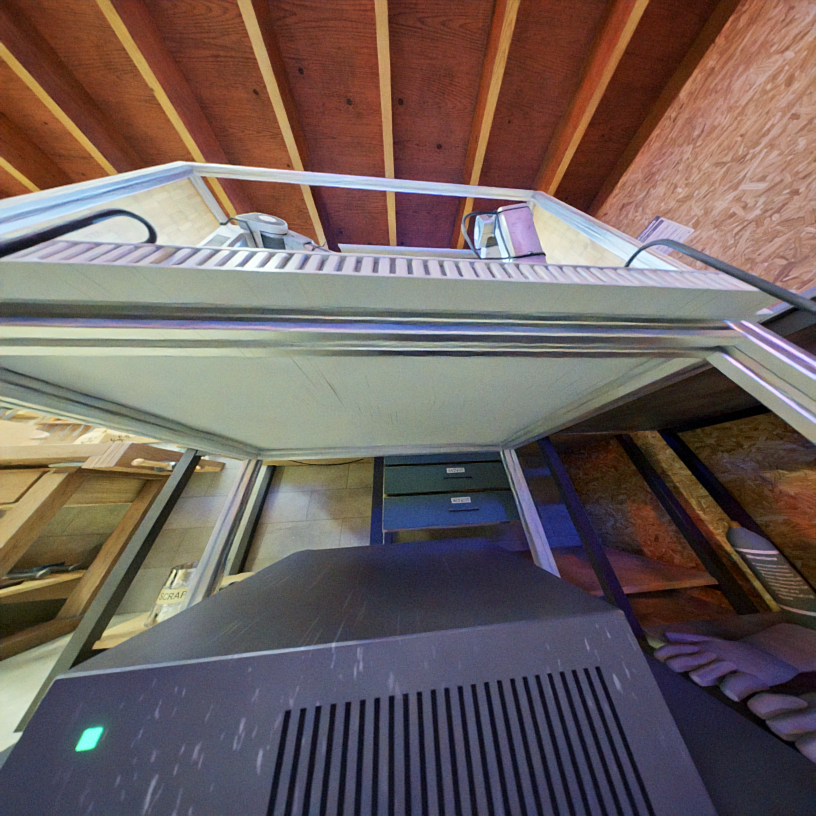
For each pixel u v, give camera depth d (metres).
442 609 0.208
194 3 0.727
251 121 0.957
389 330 0.171
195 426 0.433
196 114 0.900
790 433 0.619
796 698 0.323
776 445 0.643
